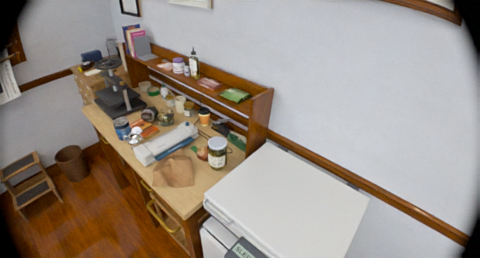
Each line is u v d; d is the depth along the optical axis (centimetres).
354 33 74.2
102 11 184.0
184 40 137.9
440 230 79.4
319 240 75.4
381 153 86.7
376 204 98.1
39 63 162.0
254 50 106.3
